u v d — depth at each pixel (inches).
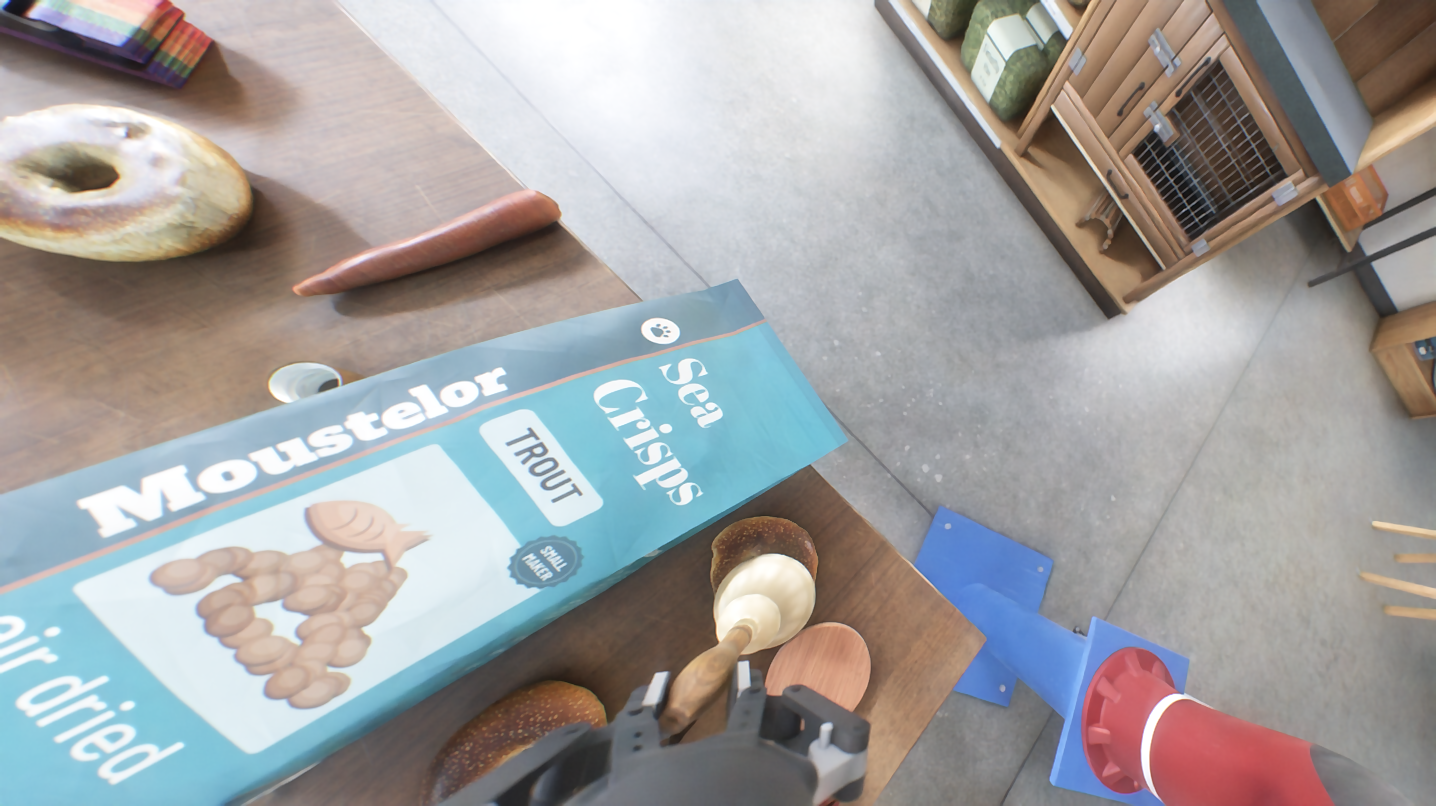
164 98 10.18
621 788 3.44
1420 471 109.53
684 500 11.06
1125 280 60.62
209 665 7.20
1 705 6.34
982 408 51.21
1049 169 57.21
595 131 37.49
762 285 41.83
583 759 5.37
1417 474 108.31
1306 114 33.61
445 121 12.47
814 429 13.91
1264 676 66.97
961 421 49.57
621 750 4.87
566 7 38.09
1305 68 33.99
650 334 11.64
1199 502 66.86
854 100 50.26
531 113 35.57
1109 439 60.13
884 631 15.73
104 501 7.07
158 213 9.20
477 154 12.68
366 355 10.97
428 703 10.47
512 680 11.19
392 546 8.39
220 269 10.13
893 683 15.57
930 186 53.24
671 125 40.46
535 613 9.25
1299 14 36.74
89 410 9.02
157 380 9.47
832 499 15.68
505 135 34.52
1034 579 49.95
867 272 47.27
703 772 3.58
